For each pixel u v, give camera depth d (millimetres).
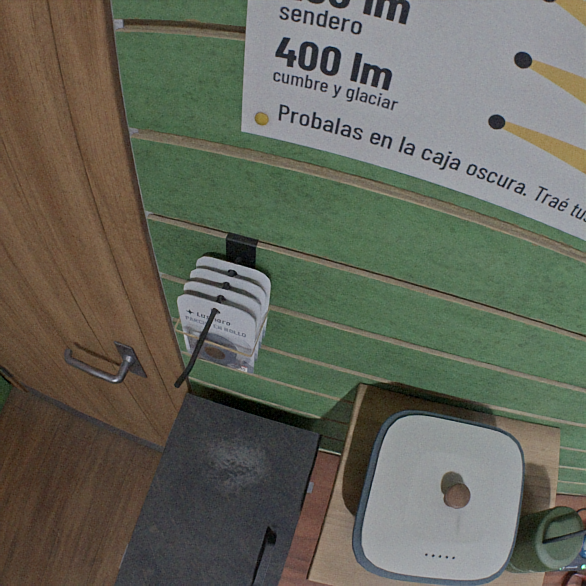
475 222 311
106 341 790
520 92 216
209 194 369
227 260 434
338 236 367
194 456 635
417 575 352
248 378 665
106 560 1357
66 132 376
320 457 870
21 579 1219
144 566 522
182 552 544
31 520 1390
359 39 224
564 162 240
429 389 540
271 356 581
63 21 260
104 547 1388
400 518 386
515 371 463
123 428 1497
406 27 209
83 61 290
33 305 778
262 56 250
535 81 206
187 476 615
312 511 801
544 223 288
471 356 454
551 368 430
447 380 509
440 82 230
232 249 417
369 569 360
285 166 325
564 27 171
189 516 579
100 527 1435
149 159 353
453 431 446
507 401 515
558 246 314
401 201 318
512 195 277
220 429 665
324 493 825
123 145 358
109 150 366
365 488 411
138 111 312
